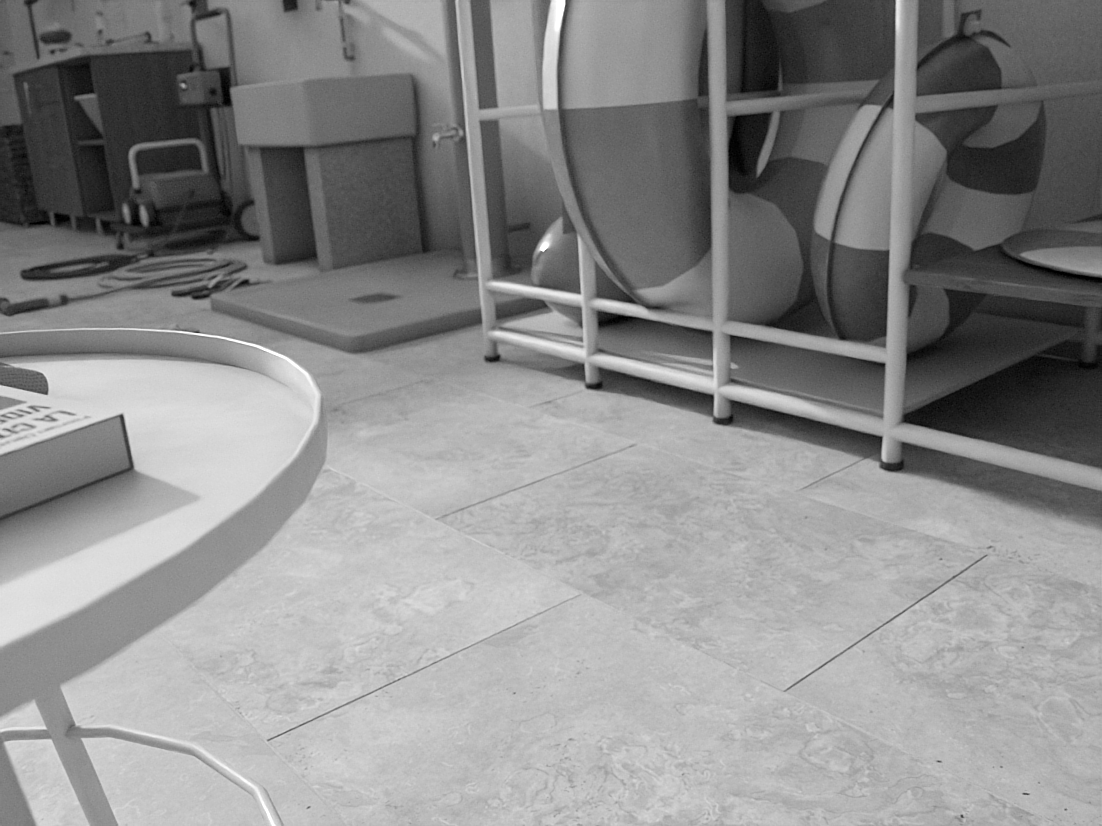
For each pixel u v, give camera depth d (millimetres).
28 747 967
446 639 1121
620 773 885
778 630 1093
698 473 1536
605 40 1534
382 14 3501
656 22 1533
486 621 1154
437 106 3387
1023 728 901
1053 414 1681
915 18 1300
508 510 1450
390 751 935
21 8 6632
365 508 1489
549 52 1614
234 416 436
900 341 1434
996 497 1381
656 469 1563
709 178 1678
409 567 1296
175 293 3245
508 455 1663
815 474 1503
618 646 1085
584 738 936
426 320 2478
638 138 1572
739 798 843
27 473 346
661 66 1551
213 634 1161
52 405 390
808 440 1640
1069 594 1119
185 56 4672
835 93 1766
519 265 3165
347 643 1125
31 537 324
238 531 299
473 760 915
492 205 2988
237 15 4352
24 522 337
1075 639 1032
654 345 1965
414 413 1910
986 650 1026
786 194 1920
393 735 958
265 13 4152
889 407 1469
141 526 328
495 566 1284
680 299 1763
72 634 243
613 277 1800
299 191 3726
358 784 892
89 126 4904
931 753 879
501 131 3160
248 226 4382
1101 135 1785
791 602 1149
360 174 3377
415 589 1238
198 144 4397
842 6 1863
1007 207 1739
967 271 1366
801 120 1996
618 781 875
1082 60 1813
